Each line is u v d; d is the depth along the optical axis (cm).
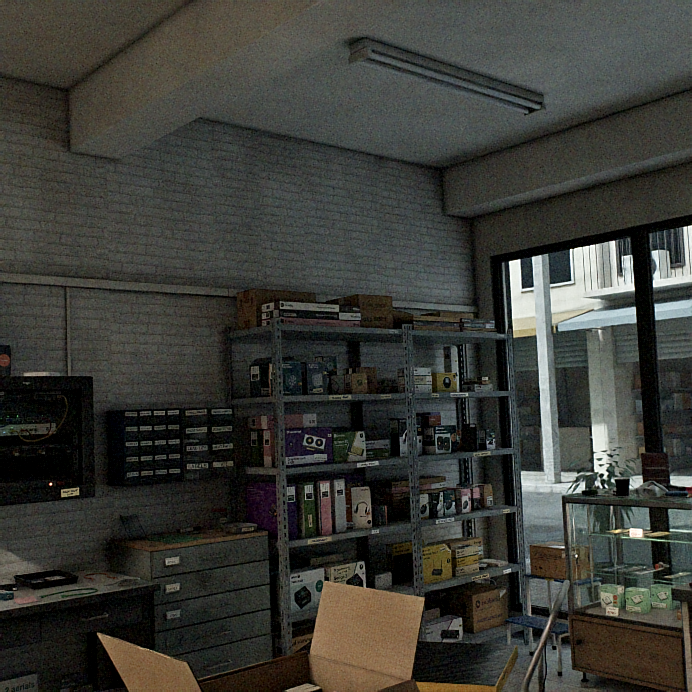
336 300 496.2
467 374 587.6
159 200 450.2
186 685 135.3
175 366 448.3
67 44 373.2
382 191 552.2
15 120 405.5
